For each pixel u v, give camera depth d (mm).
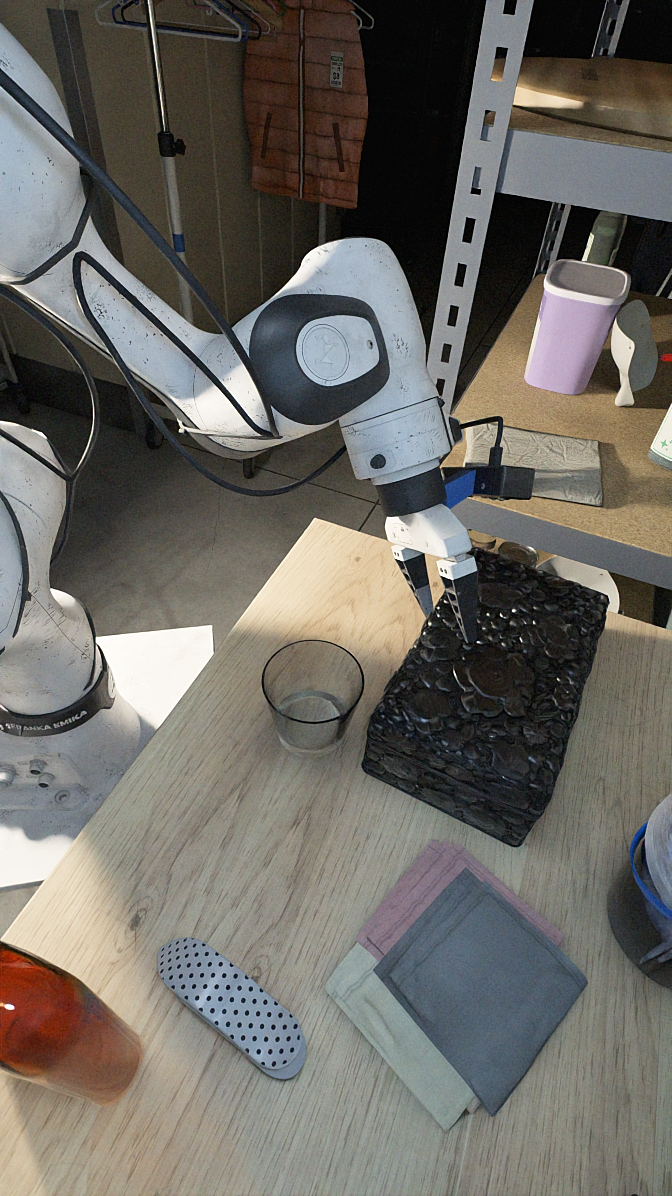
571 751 567
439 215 4886
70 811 696
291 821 504
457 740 466
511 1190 359
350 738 562
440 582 713
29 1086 377
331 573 712
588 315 860
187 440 2413
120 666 840
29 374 2435
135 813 500
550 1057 404
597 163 490
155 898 457
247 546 2002
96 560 1912
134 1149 361
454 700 493
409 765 495
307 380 412
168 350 481
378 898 467
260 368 409
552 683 511
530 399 934
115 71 1729
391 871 481
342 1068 393
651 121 496
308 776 533
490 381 967
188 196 2180
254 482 2248
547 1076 397
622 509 752
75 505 2092
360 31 6193
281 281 3006
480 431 849
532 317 1163
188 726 560
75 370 2329
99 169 242
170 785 519
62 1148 359
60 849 667
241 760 539
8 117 305
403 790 526
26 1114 368
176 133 2026
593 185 500
